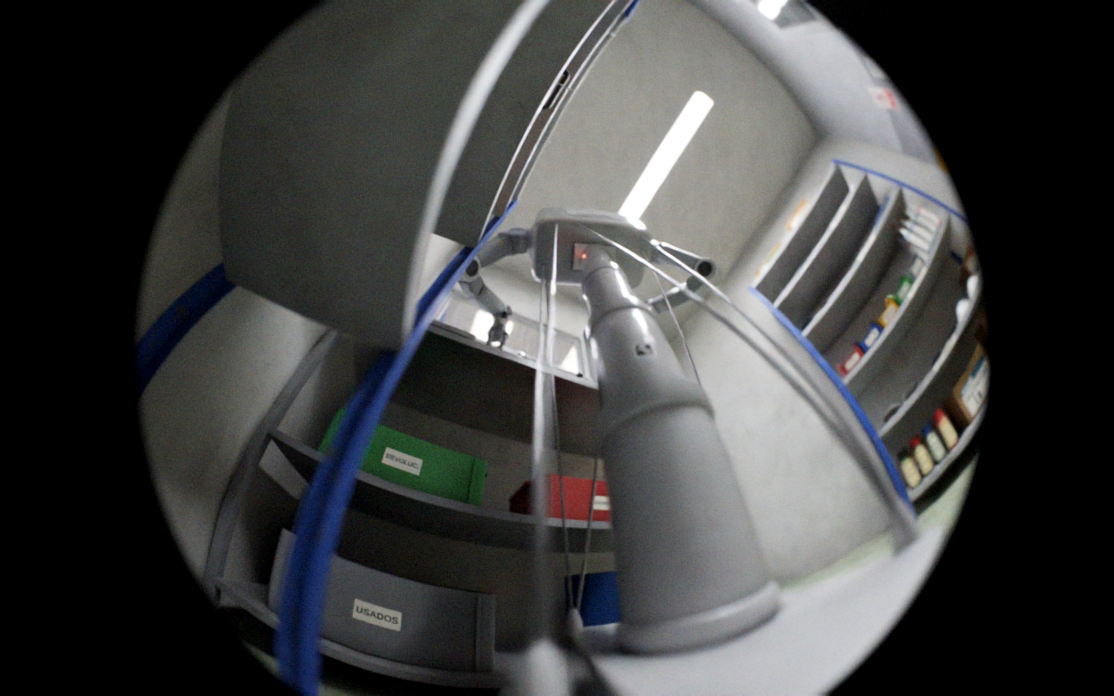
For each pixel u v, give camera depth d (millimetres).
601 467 1201
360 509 553
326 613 178
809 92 726
